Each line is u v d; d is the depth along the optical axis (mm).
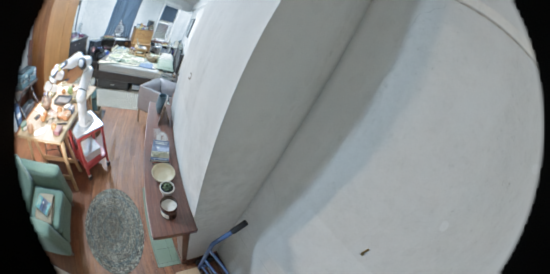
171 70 3014
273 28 284
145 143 679
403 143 333
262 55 311
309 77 446
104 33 2167
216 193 516
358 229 382
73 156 585
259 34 283
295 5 272
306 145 556
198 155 467
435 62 263
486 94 143
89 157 791
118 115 1783
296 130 583
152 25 3674
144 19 3377
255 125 431
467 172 183
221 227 760
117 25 2440
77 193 535
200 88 512
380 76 387
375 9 380
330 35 387
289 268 536
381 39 378
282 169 625
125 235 720
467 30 156
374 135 395
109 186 951
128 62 2264
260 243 683
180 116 745
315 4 295
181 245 676
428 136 283
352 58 452
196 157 483
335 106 489
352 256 370
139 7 2814
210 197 508
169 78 2763
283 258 568
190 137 553
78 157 688
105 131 1379
